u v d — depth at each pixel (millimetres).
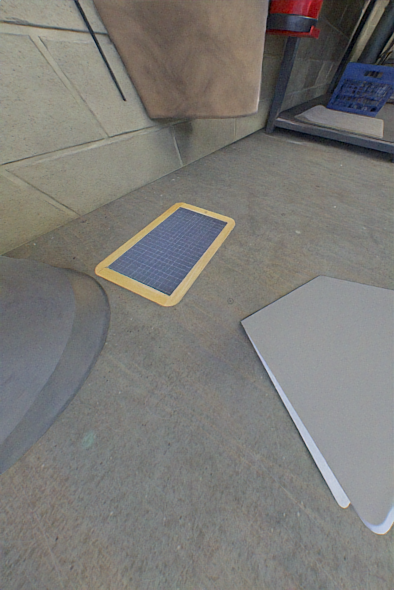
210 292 298
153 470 170
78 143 313
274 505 162
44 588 130
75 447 176
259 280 321
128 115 356
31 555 138
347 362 140
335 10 891
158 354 233
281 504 163
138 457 174
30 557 137
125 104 340
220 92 333
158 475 168
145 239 359
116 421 190
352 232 434
